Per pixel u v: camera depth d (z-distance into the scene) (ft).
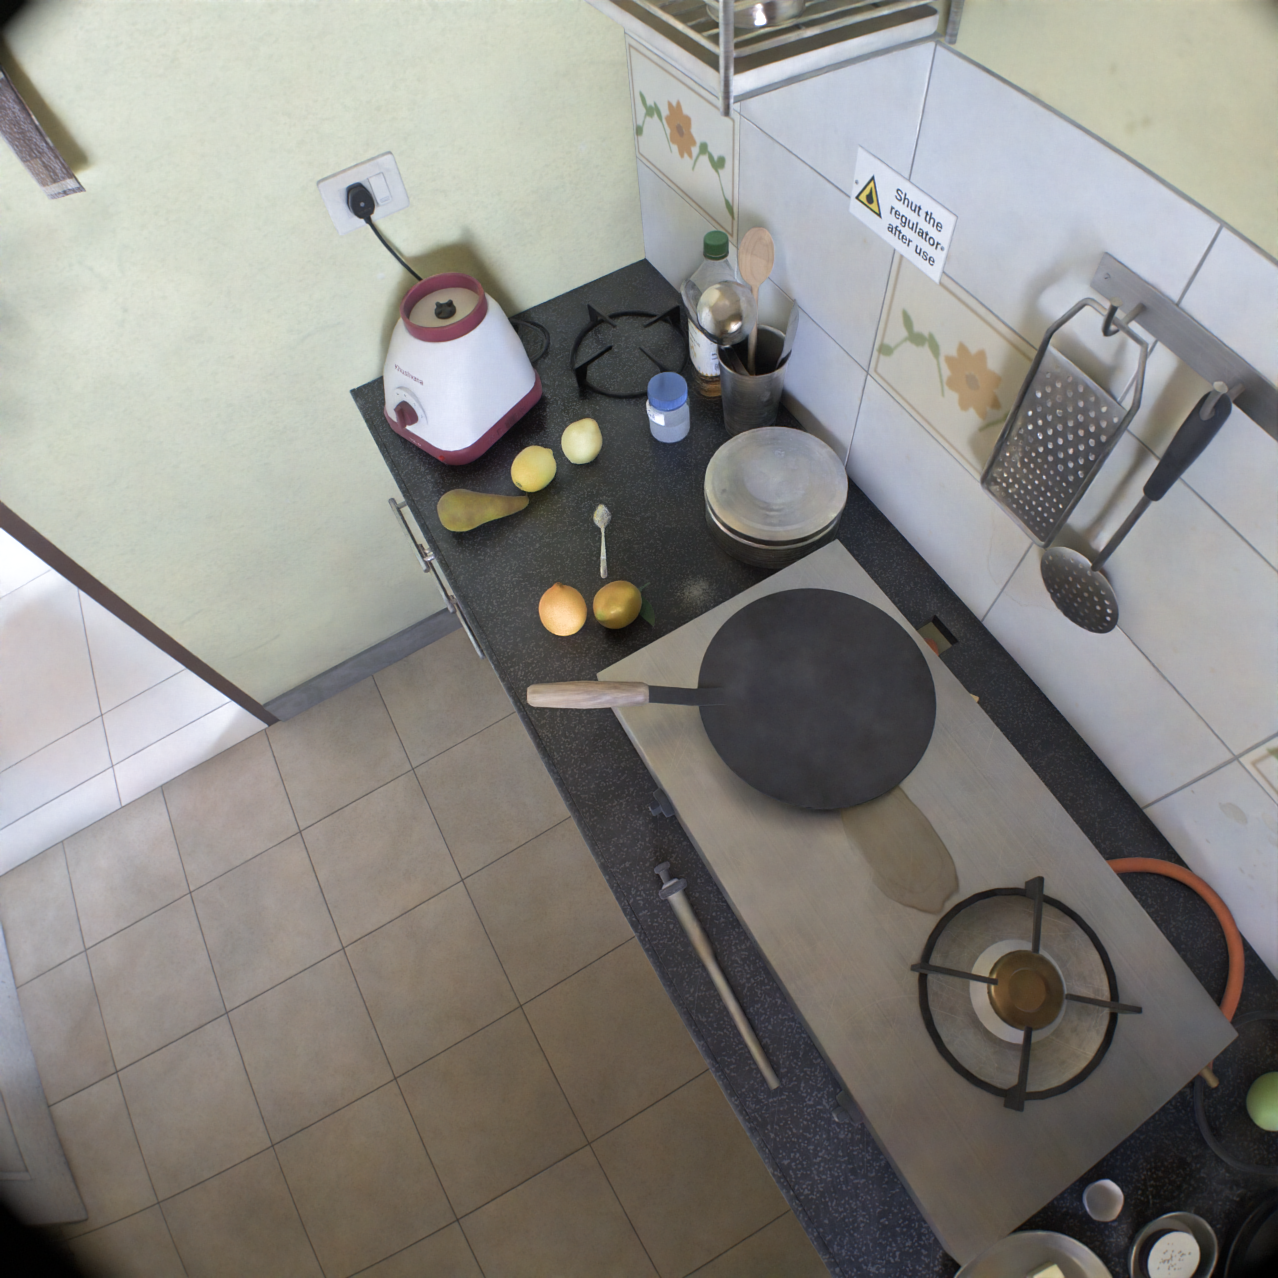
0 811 5.963
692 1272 4.306
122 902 5.565
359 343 4.014
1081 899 2.497
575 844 5.613
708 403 3.990
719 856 2.650
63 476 3.615
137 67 2.511
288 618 5.354
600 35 3.380
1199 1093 2.367
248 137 2.947
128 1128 4.786
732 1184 4.531
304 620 5.461
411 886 5.536
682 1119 4.730
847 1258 2.262
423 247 3.784
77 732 6.278
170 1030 5.109
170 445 3.844
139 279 3.135
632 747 3.135
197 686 6.420
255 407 3.962
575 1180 4.590
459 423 3.655
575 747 3.150
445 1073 4.931
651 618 3.372
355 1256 4.404
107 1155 4.692
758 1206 4.461
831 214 2.825
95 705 6.393
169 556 4.377
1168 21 1.415
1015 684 3.159
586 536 3.642
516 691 3.285
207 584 4.706
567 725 3.198
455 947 5.318
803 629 2.883
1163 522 2.156
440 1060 4.971
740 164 3.180
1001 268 2.237
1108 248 1.873
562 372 4.161
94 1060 5.010
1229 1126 2.324
